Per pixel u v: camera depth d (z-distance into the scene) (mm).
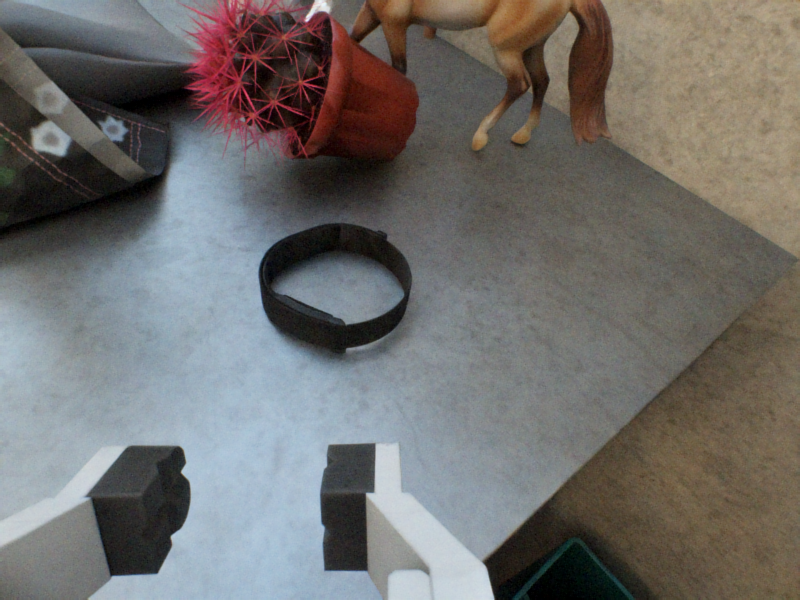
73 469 179
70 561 80
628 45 363
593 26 290
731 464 440
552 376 236
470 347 241
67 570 79
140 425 193
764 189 333
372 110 280
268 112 272
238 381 211
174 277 244
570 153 378
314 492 185
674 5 330
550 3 277
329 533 86
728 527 471
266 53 251
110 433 189
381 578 83
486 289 269
